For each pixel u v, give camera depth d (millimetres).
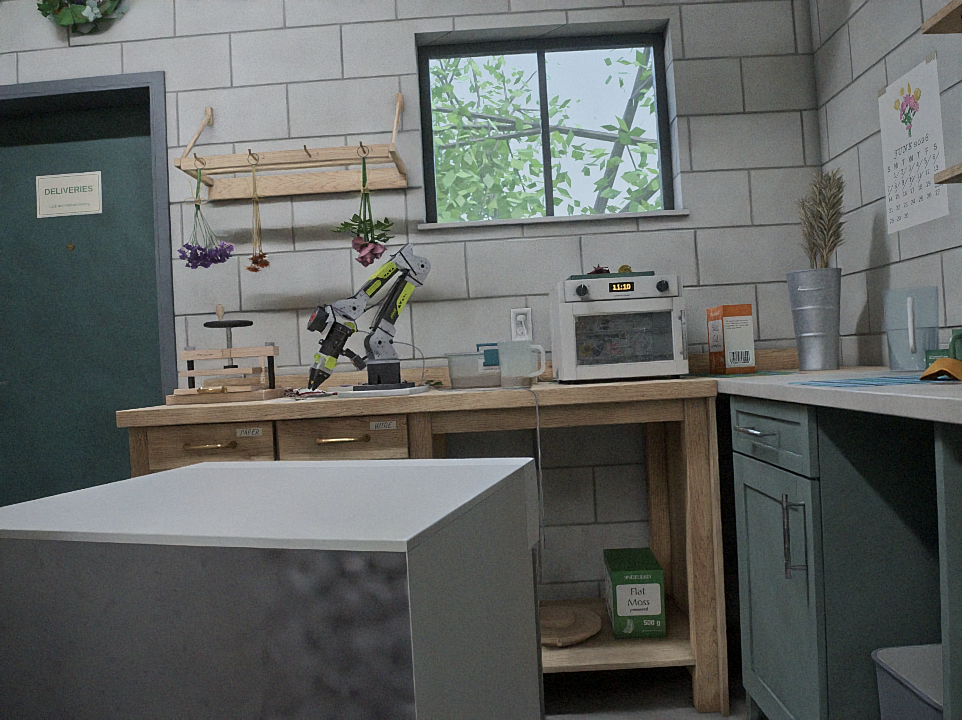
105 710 740
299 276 2592
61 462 2760
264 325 2594
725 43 2563
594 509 2565
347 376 2568
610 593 2223
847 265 2414
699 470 1970
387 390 2031
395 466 1127
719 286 2560
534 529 1117
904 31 1984
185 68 2605
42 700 765
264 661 685
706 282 2561
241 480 1059
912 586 1412
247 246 2596
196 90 2603
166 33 2607
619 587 2155
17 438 2765
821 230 2156
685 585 2301
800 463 1464
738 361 2228
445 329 2580
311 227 2592
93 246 2762
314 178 2570
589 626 2172
